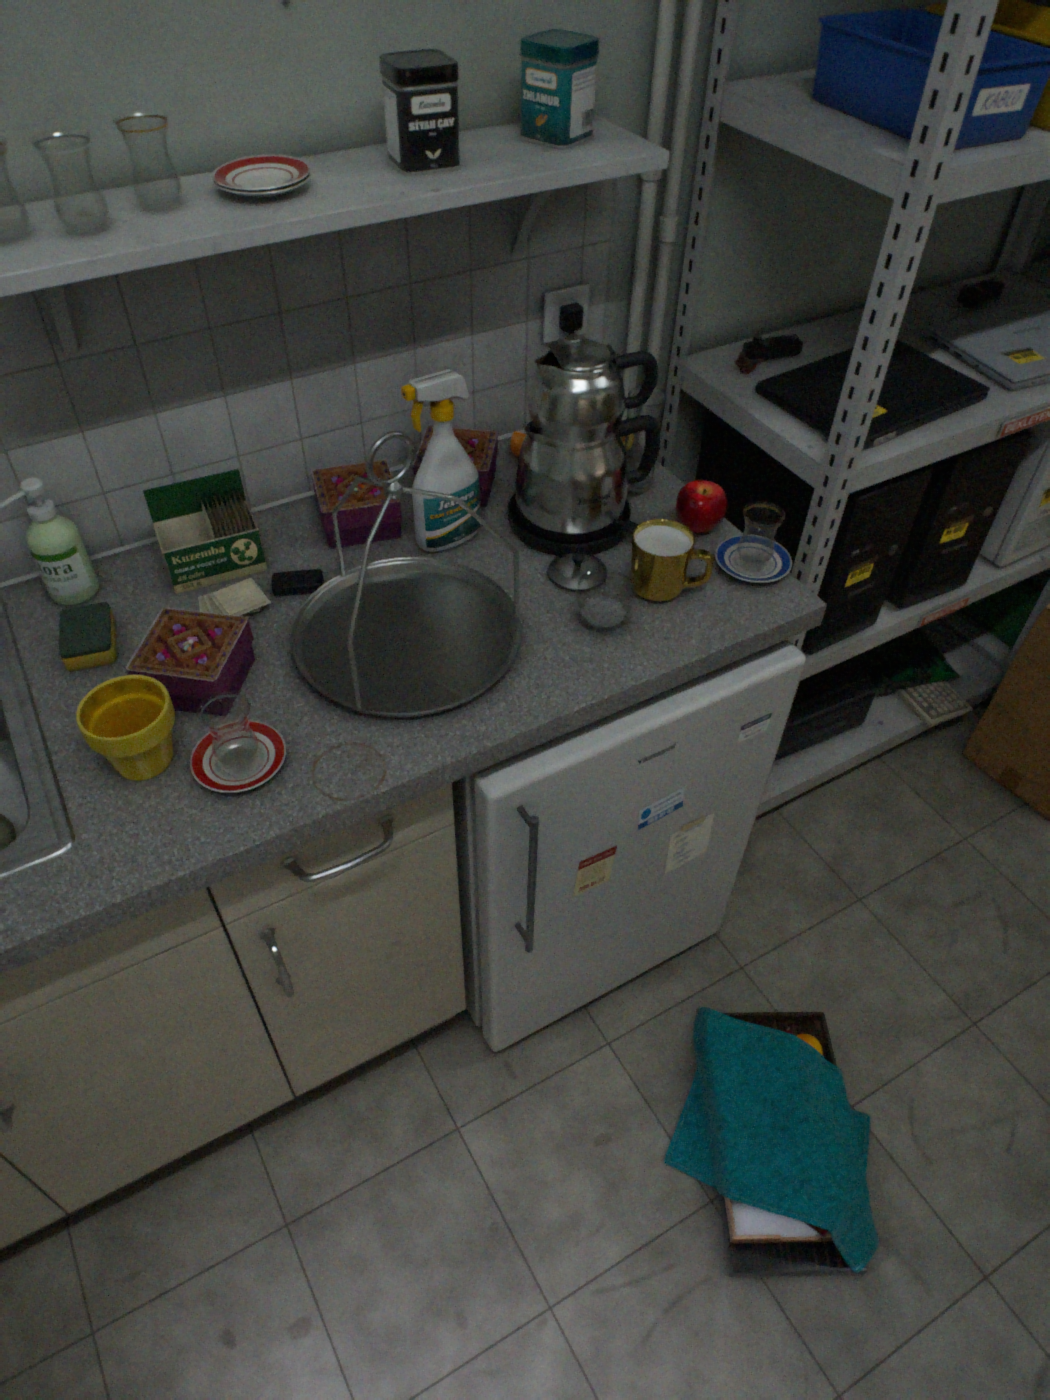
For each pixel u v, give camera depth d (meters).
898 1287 1.582
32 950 1.008
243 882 1.180
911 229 1.210
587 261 1.527
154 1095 1.398
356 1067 1.823
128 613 1.343
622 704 1.277
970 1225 1.648
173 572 1.346
